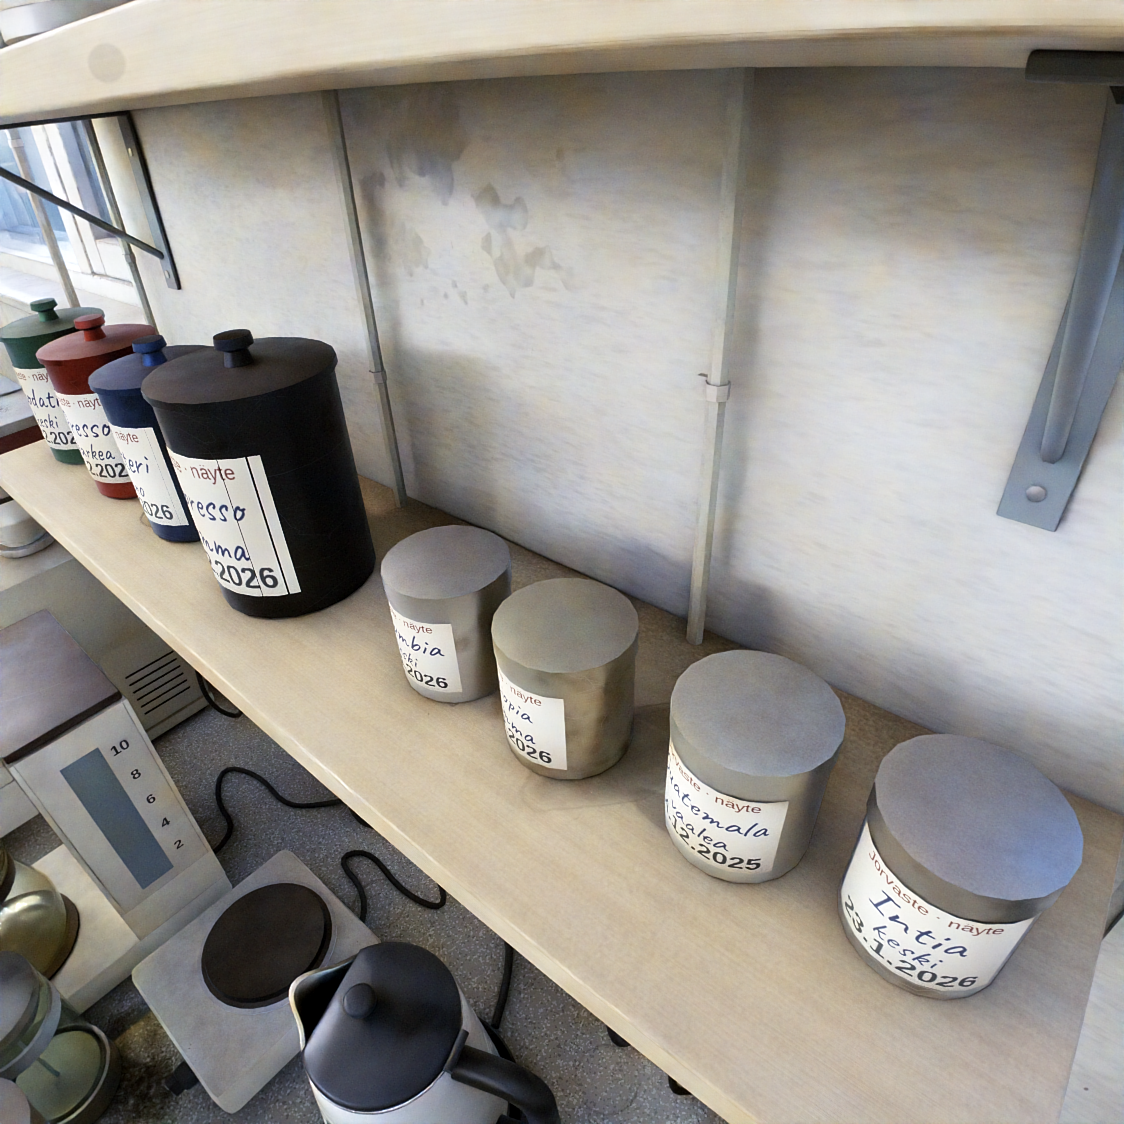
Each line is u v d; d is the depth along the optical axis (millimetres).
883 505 335
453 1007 505
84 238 954
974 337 276
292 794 929
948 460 305
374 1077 465
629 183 341
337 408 441
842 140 273
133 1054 667
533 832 331
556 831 331
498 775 359
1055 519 282
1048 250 246
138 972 677
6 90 239
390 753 373
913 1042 249
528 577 499
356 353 559
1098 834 314
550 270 398
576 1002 704
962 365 284
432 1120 484
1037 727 334
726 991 269
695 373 368
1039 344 262
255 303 625
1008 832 233
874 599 362
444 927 774
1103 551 280
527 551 526
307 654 440
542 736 338
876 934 261
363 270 479
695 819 294
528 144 367
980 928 228
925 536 328
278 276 581
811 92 272
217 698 1080
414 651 384
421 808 344
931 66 242
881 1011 259
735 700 289
